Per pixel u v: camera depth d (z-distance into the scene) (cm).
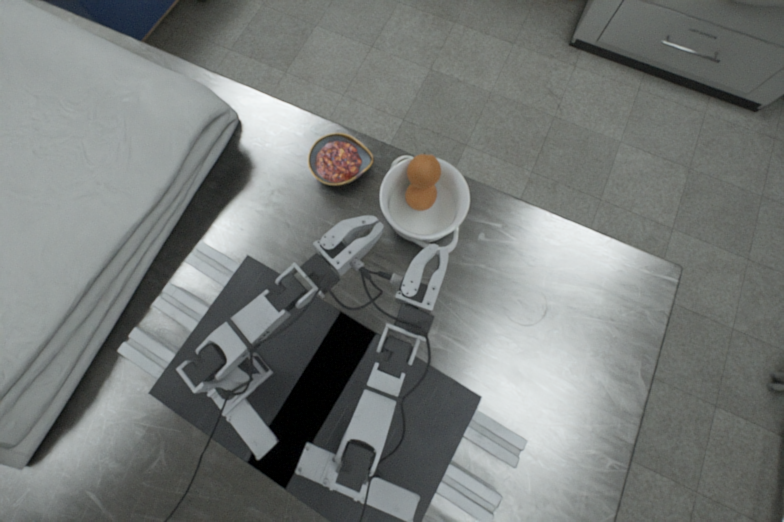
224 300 54.9
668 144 166.3
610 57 177.2
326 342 53.2
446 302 59.4
